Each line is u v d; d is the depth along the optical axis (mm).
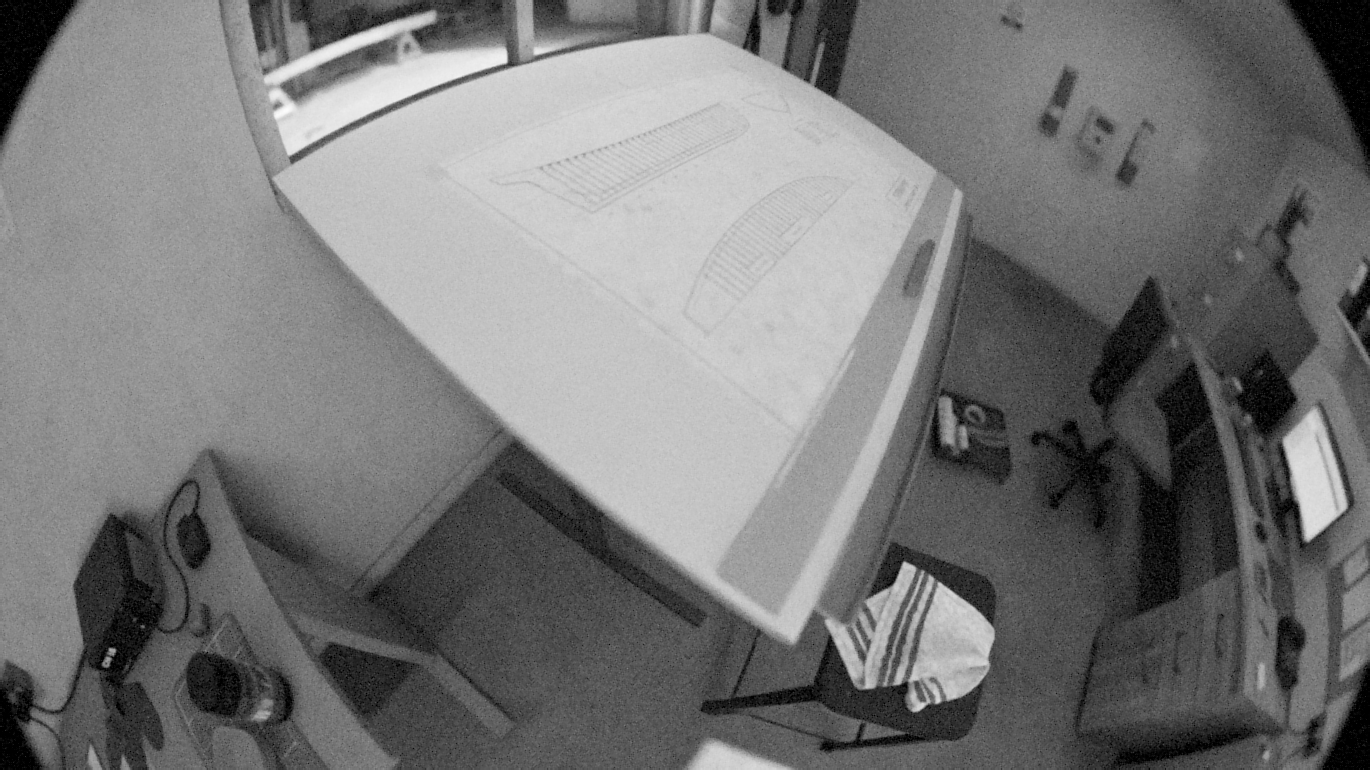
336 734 306
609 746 916
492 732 897
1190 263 1496
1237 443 735
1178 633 633
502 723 886
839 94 2359
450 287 401
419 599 1076
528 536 1229
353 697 868
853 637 530
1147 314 923
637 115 640
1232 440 739
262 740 252
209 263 384
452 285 402
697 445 400
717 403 426
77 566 201
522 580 1152
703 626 1124
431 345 369
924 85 2074
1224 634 452
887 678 485
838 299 551
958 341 1891
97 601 189
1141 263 1801
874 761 902
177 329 369
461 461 1223
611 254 475
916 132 2340
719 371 443
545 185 501
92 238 167
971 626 524
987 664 448
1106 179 1673
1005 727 921
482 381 369
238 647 323
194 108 234
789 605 356
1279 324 636
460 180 470
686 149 622
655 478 375
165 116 197
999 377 1782
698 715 981
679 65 806
